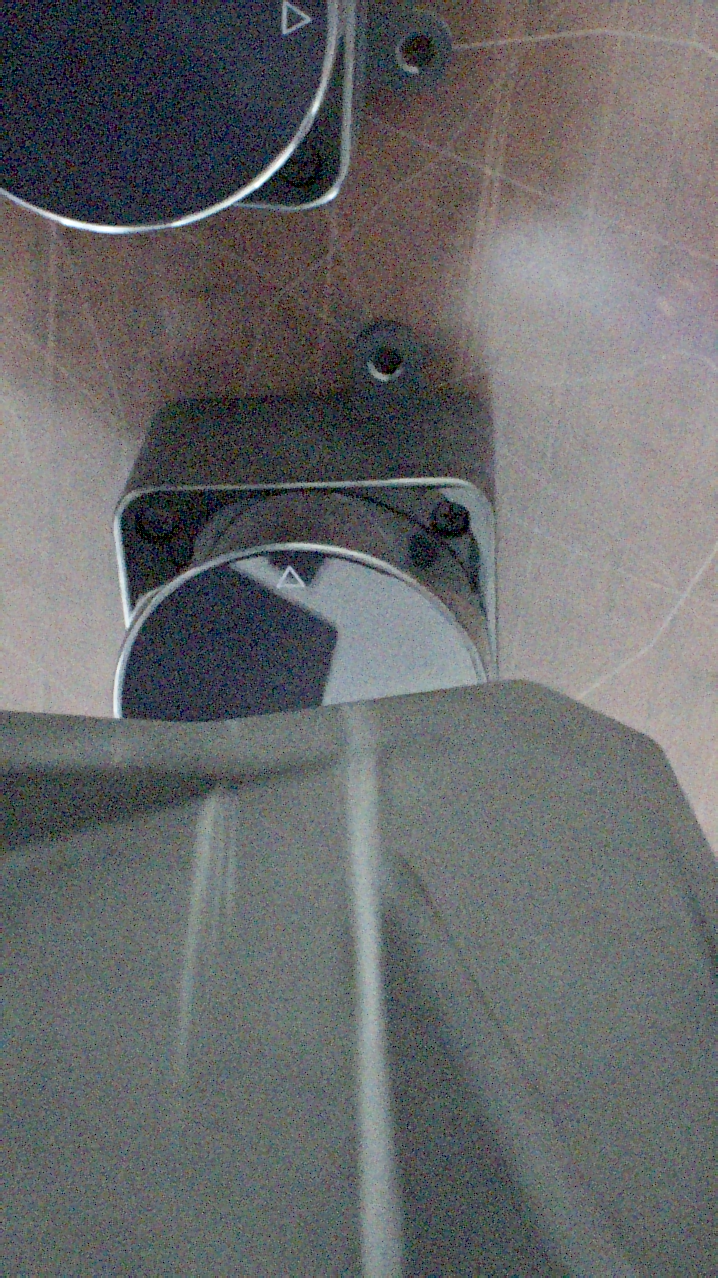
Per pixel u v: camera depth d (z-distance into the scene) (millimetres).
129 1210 63
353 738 94
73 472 191
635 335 181
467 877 92
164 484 166
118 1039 69
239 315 181
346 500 164
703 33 166
